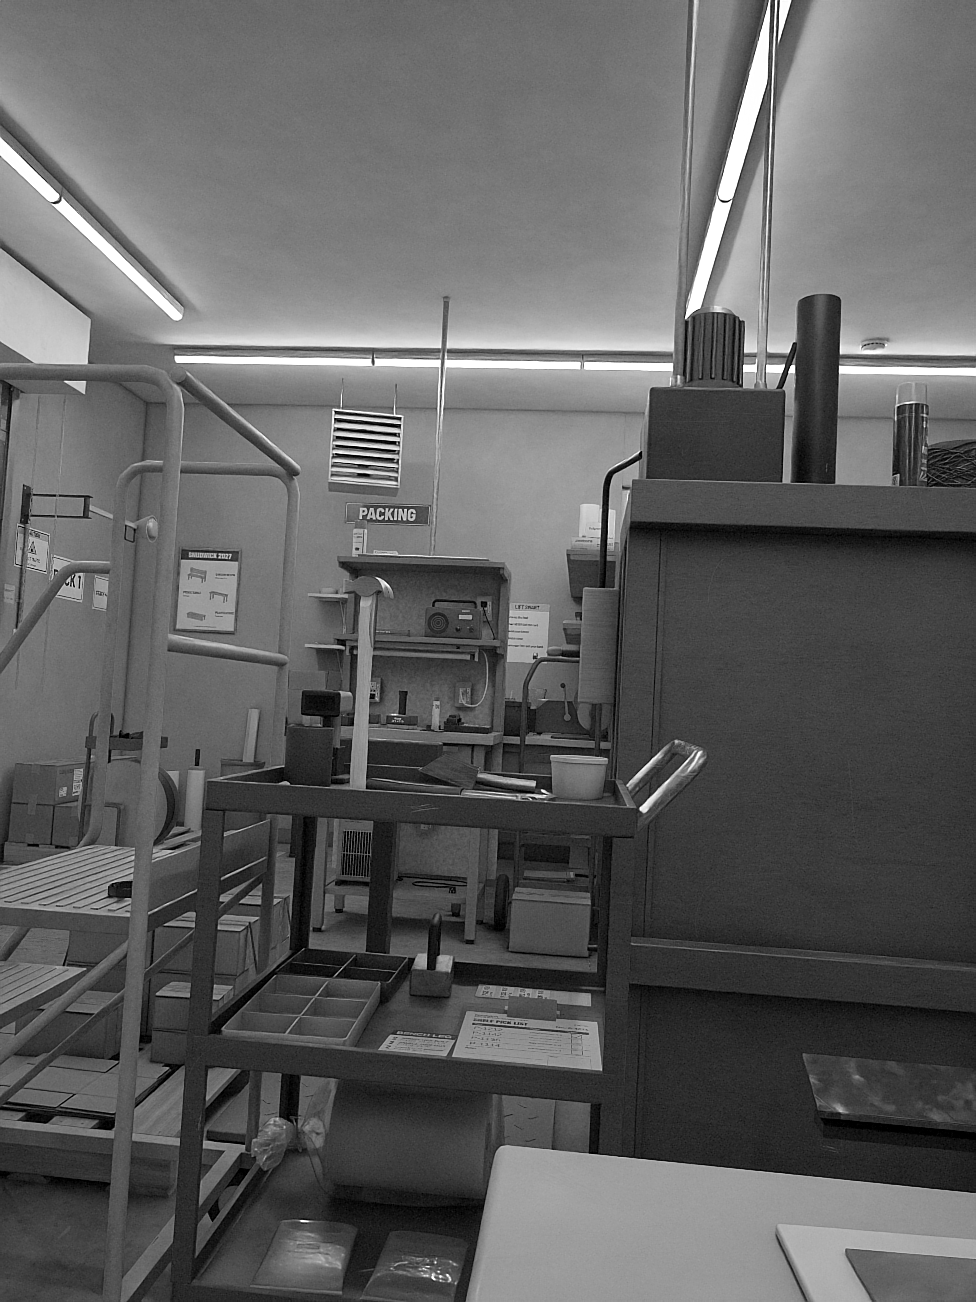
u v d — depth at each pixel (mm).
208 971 1341
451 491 6675
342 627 6696
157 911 1390
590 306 4873
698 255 4269
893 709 1957
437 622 4469
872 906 1938
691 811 1986
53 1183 2004
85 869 1647
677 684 2005
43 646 5770
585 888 4625
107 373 1375
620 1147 1269
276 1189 1638
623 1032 1278
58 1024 2356
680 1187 286
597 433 6595
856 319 4859
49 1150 2004
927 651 1957
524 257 4377
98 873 1633
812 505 1932
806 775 1967
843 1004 1932
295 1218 1551
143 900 1324
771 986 1883
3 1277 1682
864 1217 274
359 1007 1523
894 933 1930
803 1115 1927
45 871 1615
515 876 4321
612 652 2332
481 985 1744
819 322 2232
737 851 1971
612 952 1286
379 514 6716
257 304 5073
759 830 1969
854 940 1937
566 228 4091
